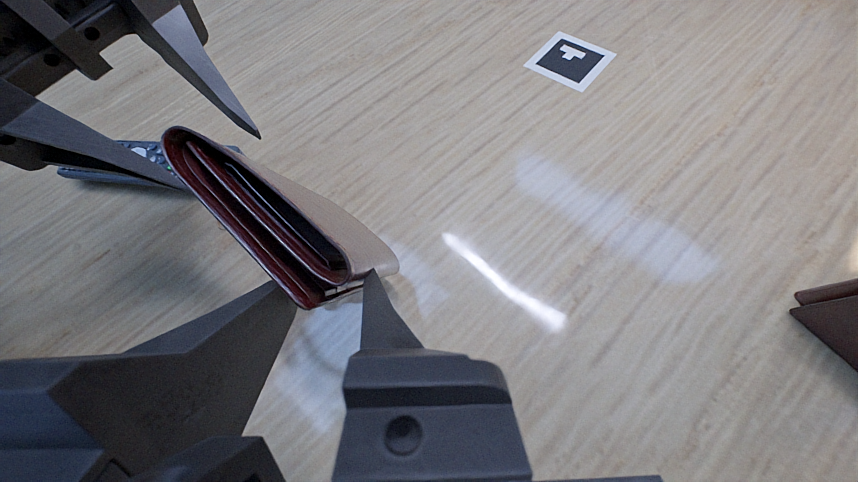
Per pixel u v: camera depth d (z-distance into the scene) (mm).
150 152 291
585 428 184
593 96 287
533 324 211
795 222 220
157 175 124
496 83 307
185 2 145
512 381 199
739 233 221
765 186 234
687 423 180
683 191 239
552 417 188
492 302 220
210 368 78
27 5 106
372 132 298
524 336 209
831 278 202
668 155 253
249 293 100
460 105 300
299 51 362
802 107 259
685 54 297
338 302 232
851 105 255
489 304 220
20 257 283
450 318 219
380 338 76
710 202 233
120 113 352
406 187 268
